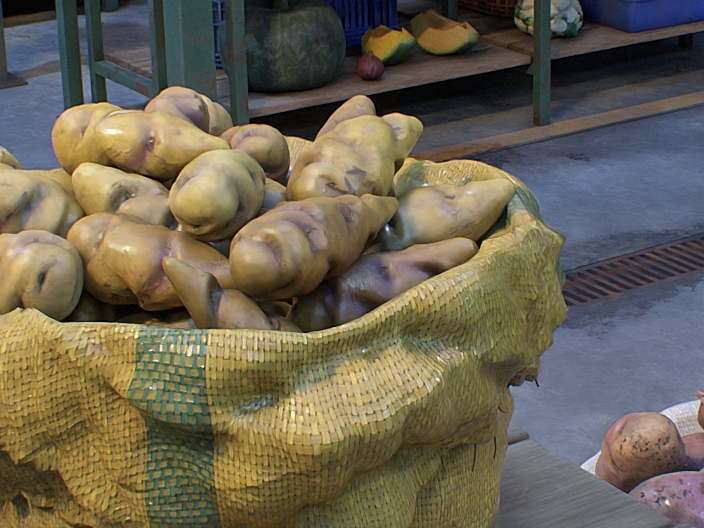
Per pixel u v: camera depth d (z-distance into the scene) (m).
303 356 0.673
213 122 0.932
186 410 0.667
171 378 0.666
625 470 1.250
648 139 4.081
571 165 3.906
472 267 0.713
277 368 0.669
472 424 0.729
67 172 0.841
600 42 4.283
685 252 3.388
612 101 4.397
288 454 0.670
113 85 4.678
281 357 0.668
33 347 0.692
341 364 0.682
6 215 0.789
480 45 4.280
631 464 1.243
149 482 0.692
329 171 0.776
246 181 0.760
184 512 0.693
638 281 3.235
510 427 1.005
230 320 0.703
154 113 0.830
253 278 0.699
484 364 0.716
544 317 0.783
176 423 0.668
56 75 4.801
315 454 0.666
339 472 0.677
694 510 1.135
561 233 0.813
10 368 0.696
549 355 2.927
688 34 4.900
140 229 0.768
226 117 0.941
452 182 0.868
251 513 0.686
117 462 0.695
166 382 0.668
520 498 0.925
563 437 2.639
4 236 0.762
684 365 2.873
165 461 0.692
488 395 0.723
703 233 3.469
